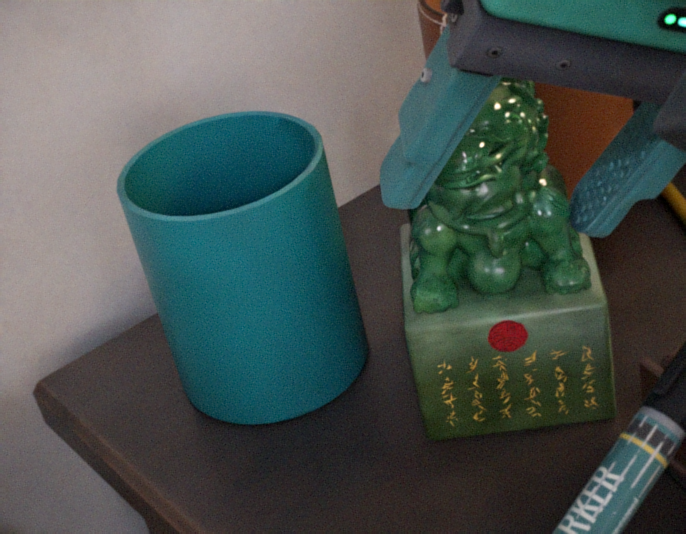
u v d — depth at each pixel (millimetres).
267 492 472
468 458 466
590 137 541
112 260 587
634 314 517
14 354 573
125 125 565
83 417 529
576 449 460
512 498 446
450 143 395
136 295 603
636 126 418
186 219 448
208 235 451
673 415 394
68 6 529
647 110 411
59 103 542
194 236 452
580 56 347
